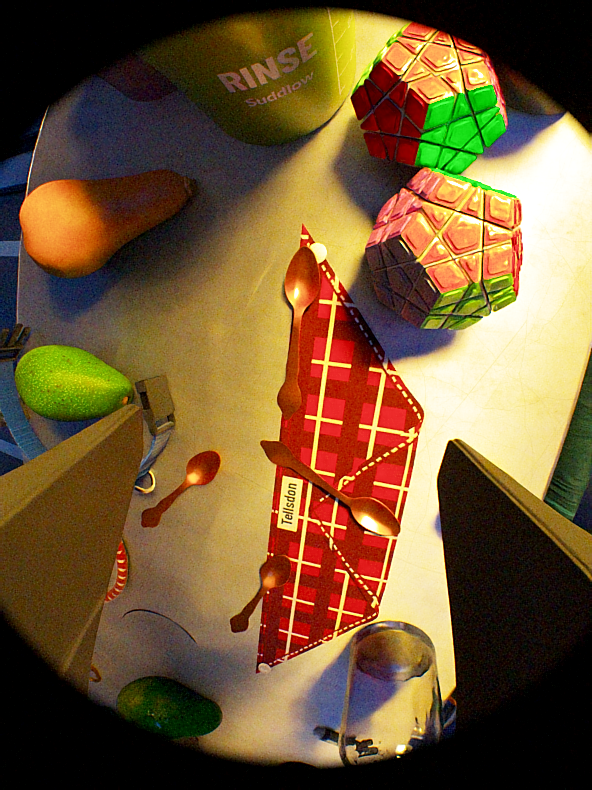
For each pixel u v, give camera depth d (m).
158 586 0.295
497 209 0.127
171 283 0.237
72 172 0.238
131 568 0.298
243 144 0.209
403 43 0.120
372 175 0.197
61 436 0.286
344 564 0.248
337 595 0.255
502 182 0.182
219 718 0.292
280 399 0.234
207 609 0.288
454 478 0.069
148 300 0.243
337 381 0.224
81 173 0.236
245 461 0.250
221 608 0.284
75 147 0.233
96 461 0.051
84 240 0.193
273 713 0.301
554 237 0.181
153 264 0.237
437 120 0.132
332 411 0.229
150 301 0.243
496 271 0.132
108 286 0.248
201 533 0.272
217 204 0.220
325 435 0.233
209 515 0.266
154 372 0.253
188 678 0.316
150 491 0.257
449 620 0.241
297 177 0.206
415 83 0.124
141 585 0.300
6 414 0.268
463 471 0.066
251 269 0.223
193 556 0.278
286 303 0.222
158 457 0.267
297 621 0.269
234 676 0.300
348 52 0.151
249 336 0.232
